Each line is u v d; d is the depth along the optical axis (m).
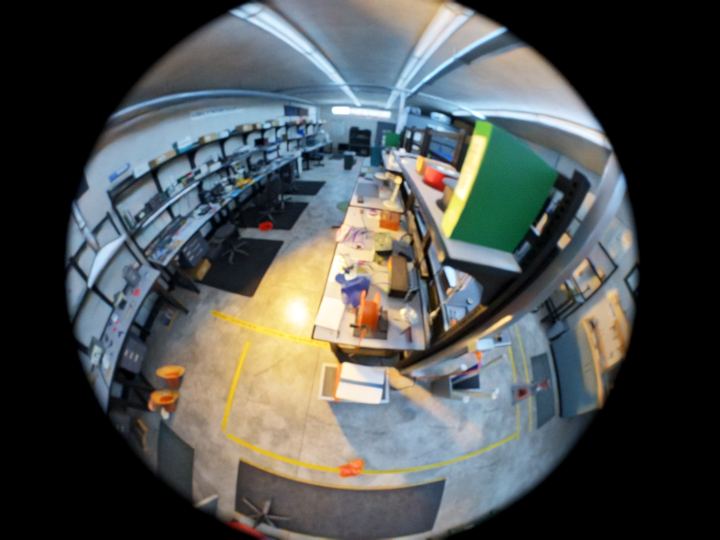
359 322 0.827
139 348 0.643
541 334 1.540
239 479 0.437
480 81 0.803
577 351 0.707
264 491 0.417
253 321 1.660
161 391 0.701
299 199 3.643
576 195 0.117
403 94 2.503
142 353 0.665
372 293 1.116
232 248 2.198
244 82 1.345
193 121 1.193
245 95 1.473
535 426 0.594
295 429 0.982
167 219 1.481
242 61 0.654
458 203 0.321
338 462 0.792
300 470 0.689
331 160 6.578
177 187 1.264
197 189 1.946
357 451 0.880
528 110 0.728
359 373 0.956
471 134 0.563
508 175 0.220
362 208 1.887
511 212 0.280
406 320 0.970
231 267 2.152
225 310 1.692
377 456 0.842
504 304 0.444
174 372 0.962
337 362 1.472
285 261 2.305
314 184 4.327
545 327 1.614
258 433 0.878
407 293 1.039
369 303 0.841
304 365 1.420
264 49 0.562
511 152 0.182
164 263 1.125
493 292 0.430
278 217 3.080
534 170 0.183
